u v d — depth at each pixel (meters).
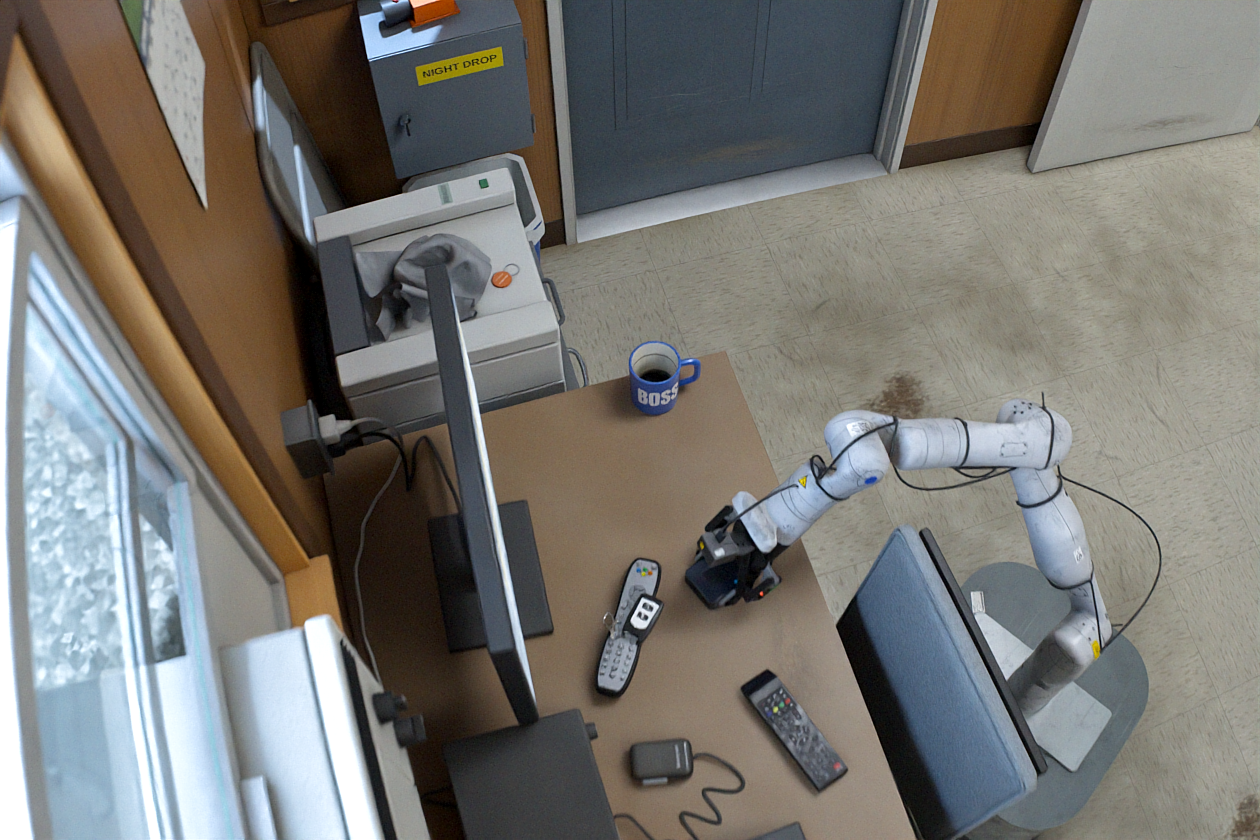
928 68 2.745
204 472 1.137
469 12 2.039
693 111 2.763
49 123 0.715
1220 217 3.032
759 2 2.498
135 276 0.887
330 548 1.677
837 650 1.632
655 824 1.507
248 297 1.481
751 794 1.527
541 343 1.789
